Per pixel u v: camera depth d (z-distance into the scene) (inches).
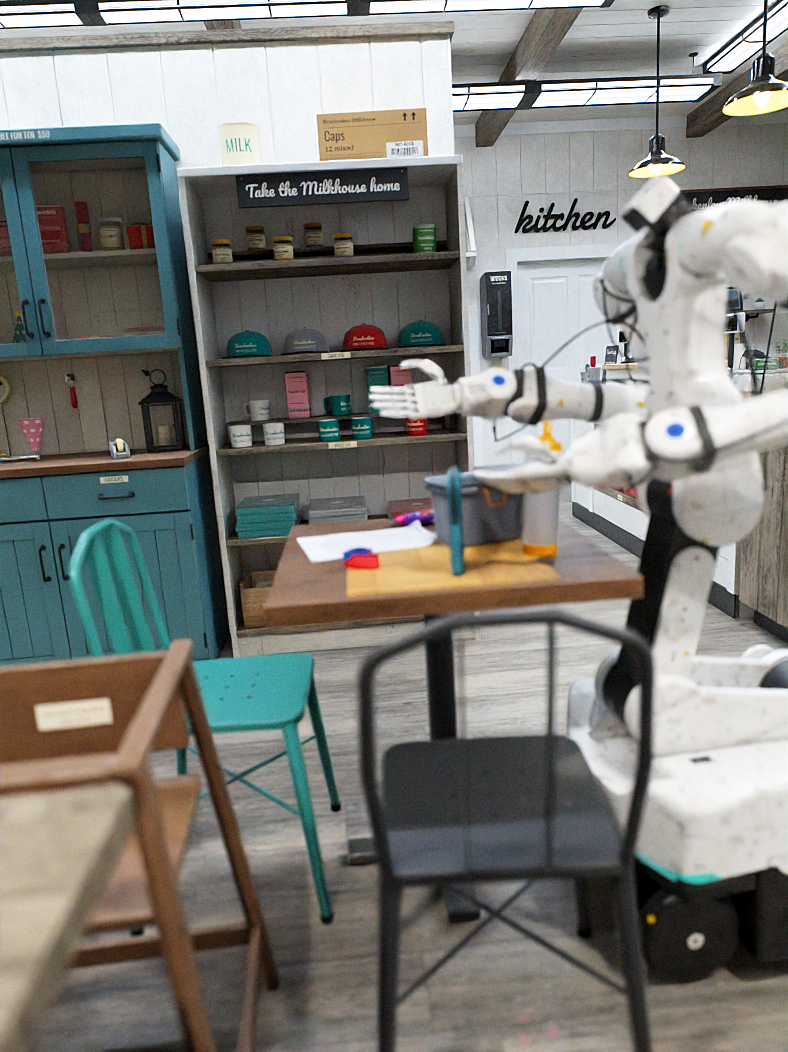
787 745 54.41
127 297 115.98
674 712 53.83
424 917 59.74
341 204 115.07
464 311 107.82
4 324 115.58
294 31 109.73
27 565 105.71
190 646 45.71
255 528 113.34
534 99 182.71
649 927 50.60
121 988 54.54
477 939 57.11
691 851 48.33
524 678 103.34
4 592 106.32
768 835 49.52
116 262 112.12
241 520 112.88
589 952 55.19
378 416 117.47
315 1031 49.99
